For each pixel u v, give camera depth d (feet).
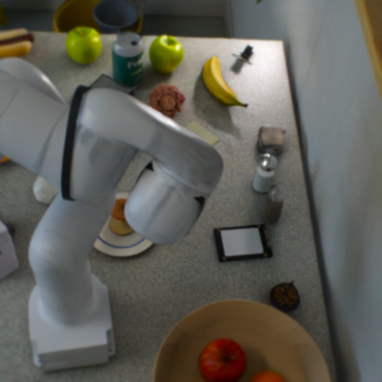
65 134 2.211
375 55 3.034
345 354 3.583
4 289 3.706
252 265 3.921
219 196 4.197
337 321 3.738
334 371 3.575
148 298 3.742
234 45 5.038
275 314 3.496
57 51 4.851
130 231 3.940
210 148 2.306
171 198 2.256
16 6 8.702
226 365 3.306
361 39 3.410
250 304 3.507
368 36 3.130
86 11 7.827
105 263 3.852
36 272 2.948
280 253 3.985
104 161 2.238
